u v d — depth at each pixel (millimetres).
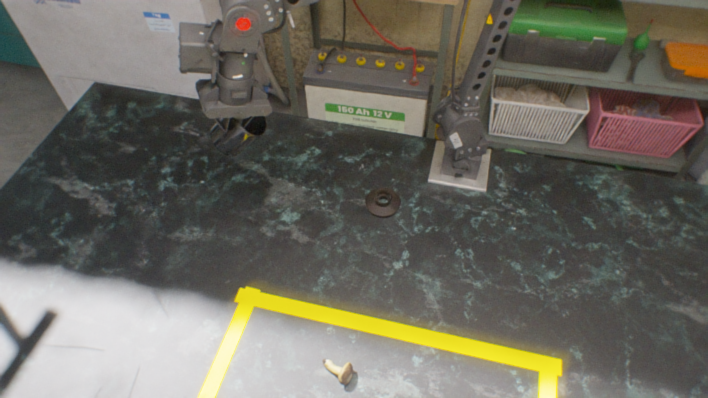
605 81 1847
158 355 933
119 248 1076
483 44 934
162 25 1816
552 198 1153
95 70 2061
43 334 959
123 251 1072
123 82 2084
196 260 1057
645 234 1092
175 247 1077
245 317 978
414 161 1224
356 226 1108
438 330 961
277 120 1314
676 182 1180
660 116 2187
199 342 948
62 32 1935
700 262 1049
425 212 1131
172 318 978
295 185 1180
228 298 1004
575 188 1171
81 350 940
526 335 954
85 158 1235
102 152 1247
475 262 1051
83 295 1009
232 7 734
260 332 960
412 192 1166
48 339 953
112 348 942
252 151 1247
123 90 1390
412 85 1993
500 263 1050
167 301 1000
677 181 1182
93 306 994
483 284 1020
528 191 1166
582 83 1872
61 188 1178
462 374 909
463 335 954
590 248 1071
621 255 1060
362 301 998
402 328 963
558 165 1214
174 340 951
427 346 942
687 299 997
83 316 981
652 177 1190
